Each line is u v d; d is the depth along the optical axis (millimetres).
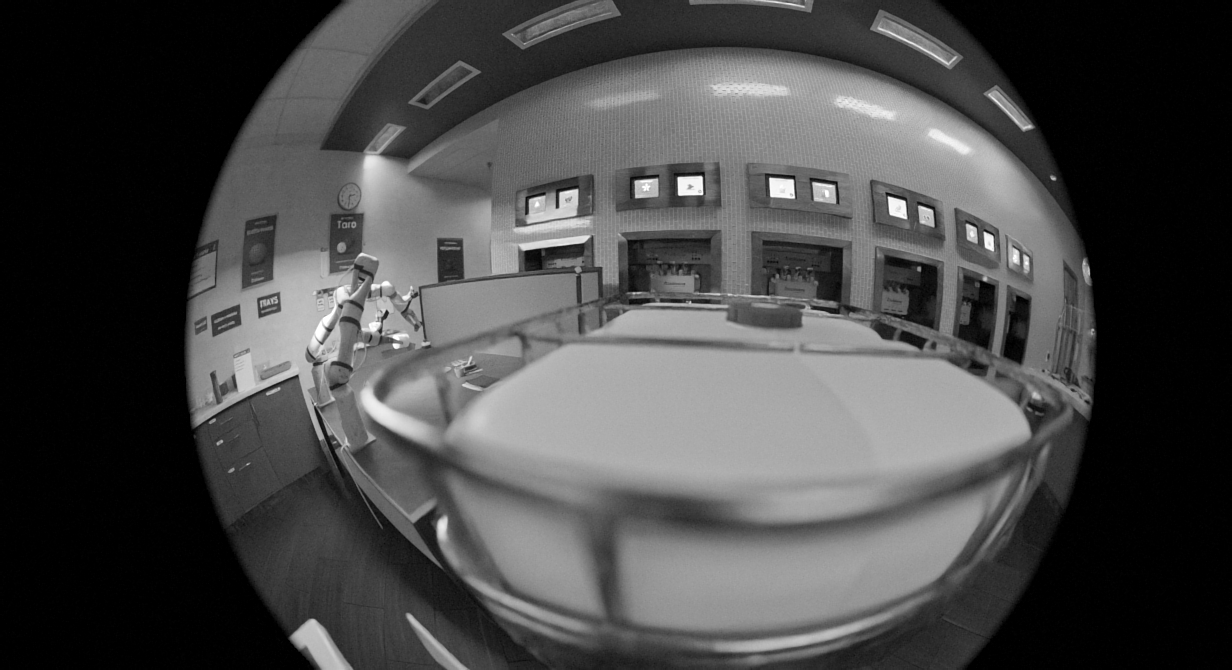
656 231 1546
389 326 2280
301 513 639
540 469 116
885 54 537
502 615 198
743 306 633
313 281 1303
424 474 163
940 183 869
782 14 620
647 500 102
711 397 275
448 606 679
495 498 205
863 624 122
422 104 1219
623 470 204
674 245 1813
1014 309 834
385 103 950
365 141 1268
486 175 2854
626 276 1664
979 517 98
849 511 83
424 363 302
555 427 240
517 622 194
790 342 436
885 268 1348
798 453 193
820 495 91
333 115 665
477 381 1347
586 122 1483
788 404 251
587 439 228
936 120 685
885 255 1185
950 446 149
